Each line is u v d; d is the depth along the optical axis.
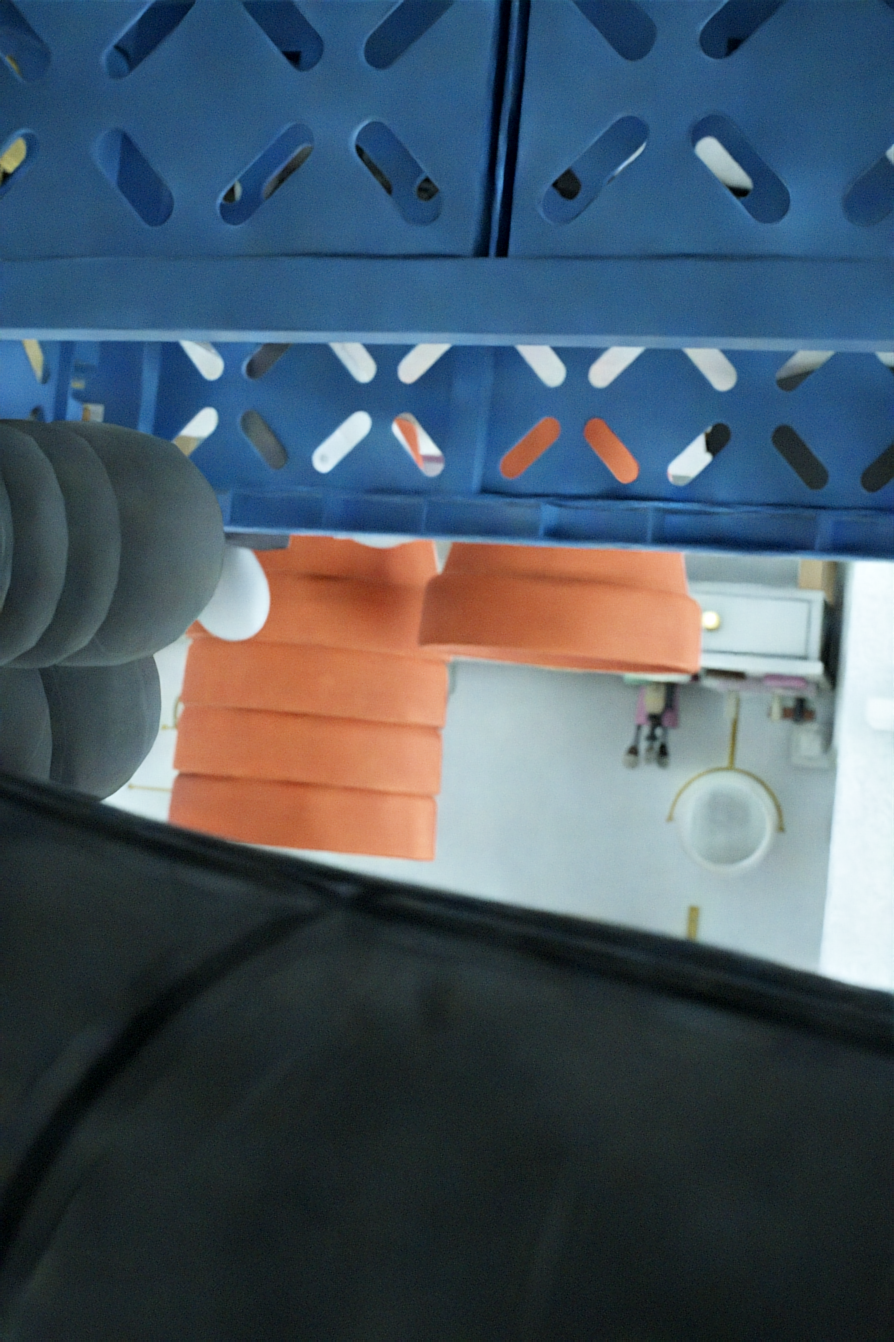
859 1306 0.056
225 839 0.072
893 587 3.038
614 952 0.065
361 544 1.423
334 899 0.067
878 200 0.610
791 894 5.503
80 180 0.394
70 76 0.397
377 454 0.657
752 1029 0.062
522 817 5.599
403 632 1.421
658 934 0.069
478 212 0.368
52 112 0.397
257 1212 0.061
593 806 5.578
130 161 0.686
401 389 0.656
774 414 0.616
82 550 0.121
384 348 0.659
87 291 0.391
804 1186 0.058
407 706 1.423
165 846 0.070
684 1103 0.060
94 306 0.390
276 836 1.400
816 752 5.432
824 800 5.505
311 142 0.672
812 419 0.612
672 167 0.356
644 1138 0.060
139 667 0.143
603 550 1.307
